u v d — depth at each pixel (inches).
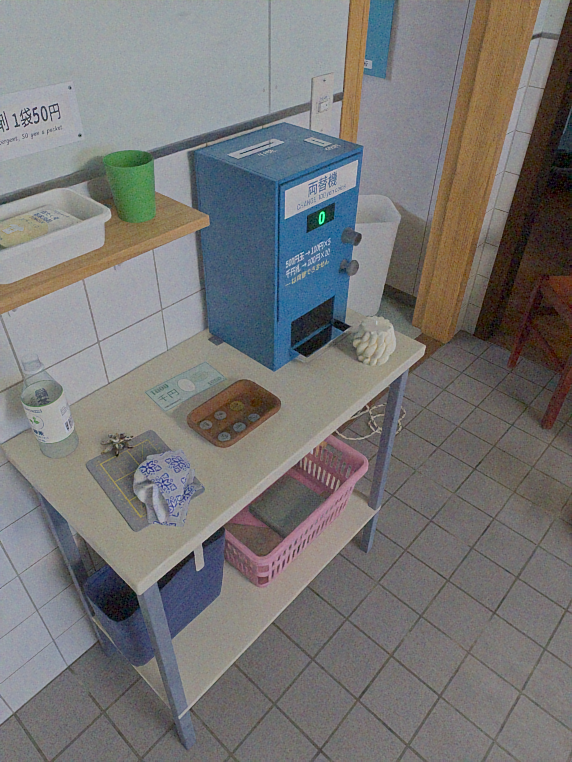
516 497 76.27
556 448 83.23
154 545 33.80
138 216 34.22
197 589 50.56
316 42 44.99
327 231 42.47
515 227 88.81
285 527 60.58
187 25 35.97
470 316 102.58
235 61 39.98
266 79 42.86
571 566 68.62
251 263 41.36
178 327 47.96
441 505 75.03
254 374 45.87
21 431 40.63
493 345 101.87
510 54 72.47
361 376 45.94
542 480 78.58
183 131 39.38
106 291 40.65
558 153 160.93
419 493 76.46
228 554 59.04
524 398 91.30
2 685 52.02
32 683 55.34
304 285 43.44
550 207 147.48
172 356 47.42
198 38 36.97
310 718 55.43
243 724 54.92
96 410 42.37
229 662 50.90
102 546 33.68
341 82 49.36
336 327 49.13
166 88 36.88
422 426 86.06
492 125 78.16
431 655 60.25
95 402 43.03
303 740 54.00
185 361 46.95
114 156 33.86
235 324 46.56
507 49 72.42
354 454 59.57
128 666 58.79
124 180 32.52
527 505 75.31
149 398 43.48
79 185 35.41
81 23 31.16
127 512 35.42
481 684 58.13
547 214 144.19
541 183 85.72
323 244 42.85
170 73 36.60
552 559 69.25
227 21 38.02
